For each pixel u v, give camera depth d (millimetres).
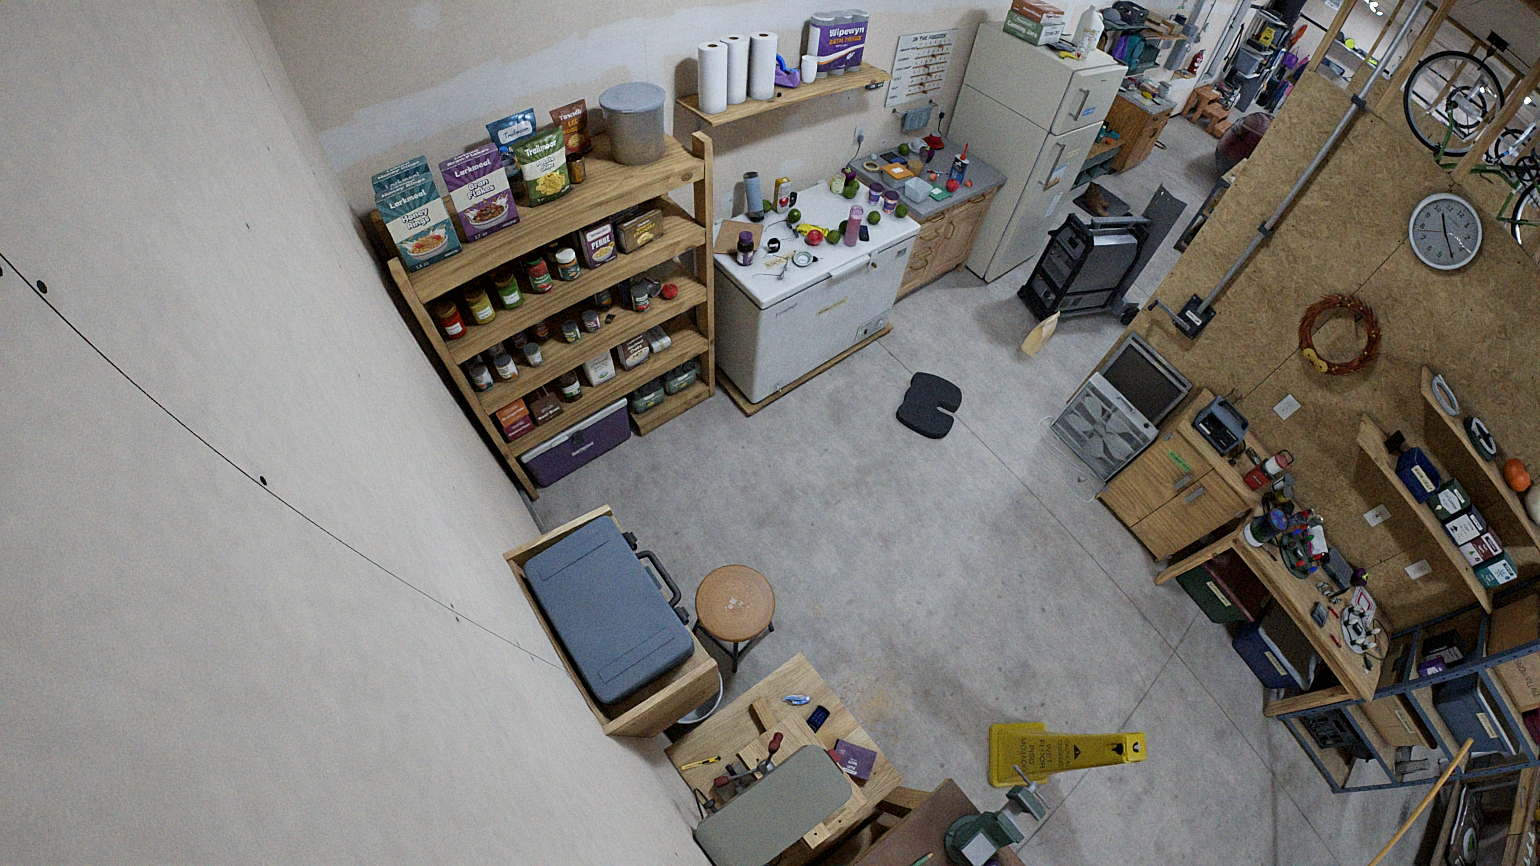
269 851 138
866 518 2918
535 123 1745
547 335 2337
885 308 3333
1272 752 2131
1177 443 2326
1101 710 2356
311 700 231
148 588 154
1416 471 1402
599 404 2672
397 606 430
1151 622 2593
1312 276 1680
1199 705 2325
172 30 359
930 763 2262
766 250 2658
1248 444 2232
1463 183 2045
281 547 288
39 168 142
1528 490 984
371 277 1349
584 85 1862
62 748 81
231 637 195
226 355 321
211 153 414
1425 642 1533
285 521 310
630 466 3043
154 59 305
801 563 2780
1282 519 1887
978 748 2291
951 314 3742
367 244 1597
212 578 203
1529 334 893
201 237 339
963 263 3906
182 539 192
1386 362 1506
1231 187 1830
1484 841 1299
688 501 2944
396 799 246
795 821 1045
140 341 213
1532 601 987
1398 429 1507
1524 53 918
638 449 3101
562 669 1011
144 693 126
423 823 254
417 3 1275
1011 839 1247
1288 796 1980
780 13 2081
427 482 832
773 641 2569
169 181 300
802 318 2801
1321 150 1369
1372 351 1507
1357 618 1791
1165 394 2636
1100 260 3184
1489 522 1207
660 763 1413
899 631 2600
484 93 1649
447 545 736
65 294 154
